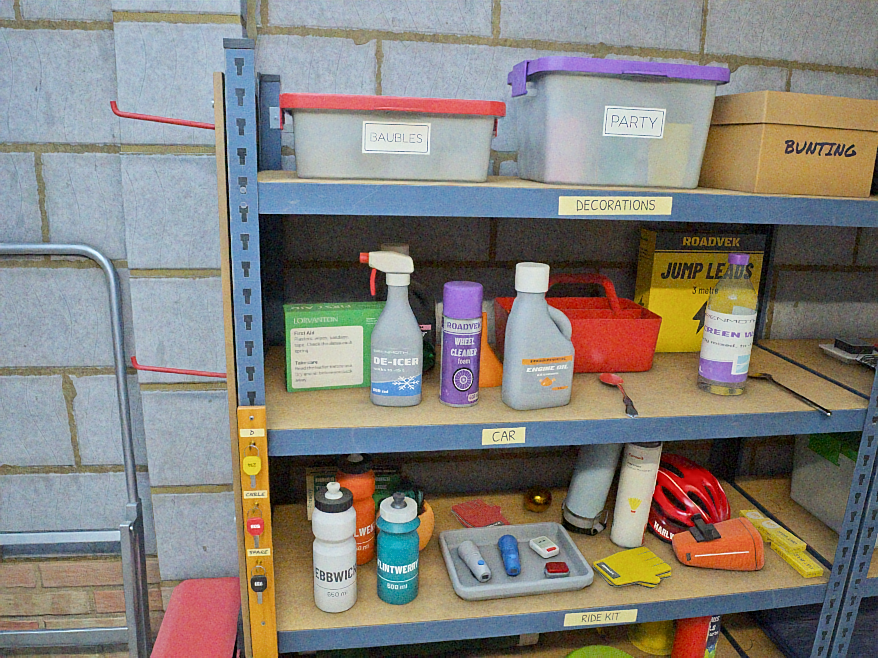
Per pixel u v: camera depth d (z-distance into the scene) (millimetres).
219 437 1350
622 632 1665
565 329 1111
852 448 1352
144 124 1178
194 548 1406
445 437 1045
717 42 1401
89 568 1491
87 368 1376
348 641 1116
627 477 1326
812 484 1647
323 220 1373
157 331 1275
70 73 1228
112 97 1251
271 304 1394
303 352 1139
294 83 1296
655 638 1603
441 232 1417
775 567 1301
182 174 1209
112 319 1318
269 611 1060
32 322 1334
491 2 1312
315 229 1375
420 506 1346
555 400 1115
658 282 1412
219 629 1252
